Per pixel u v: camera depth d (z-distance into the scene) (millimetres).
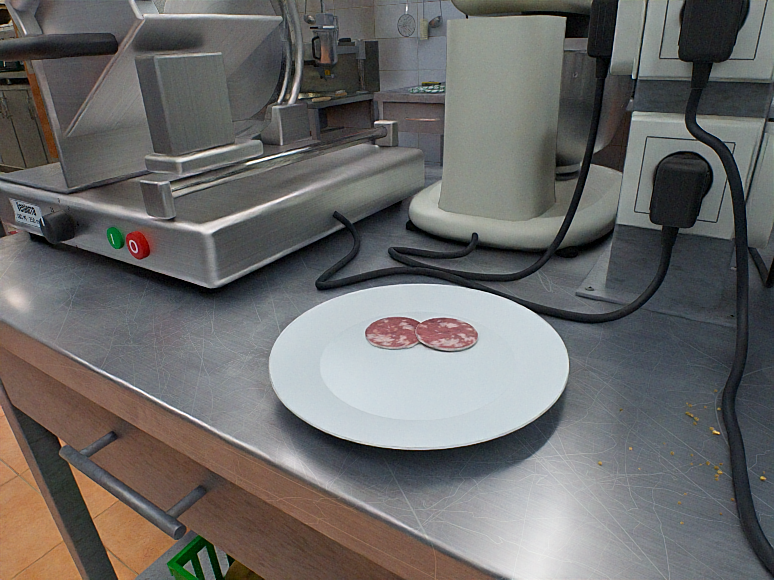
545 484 262
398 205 720
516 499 254
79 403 506
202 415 321
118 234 489
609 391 329
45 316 450
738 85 348
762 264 483
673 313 413
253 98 695
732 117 355
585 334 393
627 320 410
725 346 370
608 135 637
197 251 433
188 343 401
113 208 490
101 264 558
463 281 473
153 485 482
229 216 449
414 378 335
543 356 344
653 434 291
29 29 434
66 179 519
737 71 329
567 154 640
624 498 251
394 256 537
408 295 433
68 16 414
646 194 389
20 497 1383
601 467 271
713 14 304
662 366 351
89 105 457
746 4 324
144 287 499
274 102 734
